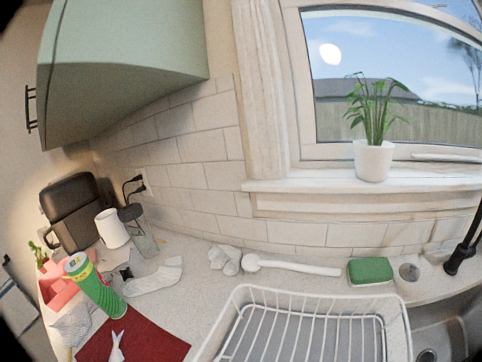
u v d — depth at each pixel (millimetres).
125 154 533
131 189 603
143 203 599
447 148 231
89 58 93
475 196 158
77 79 110
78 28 63
